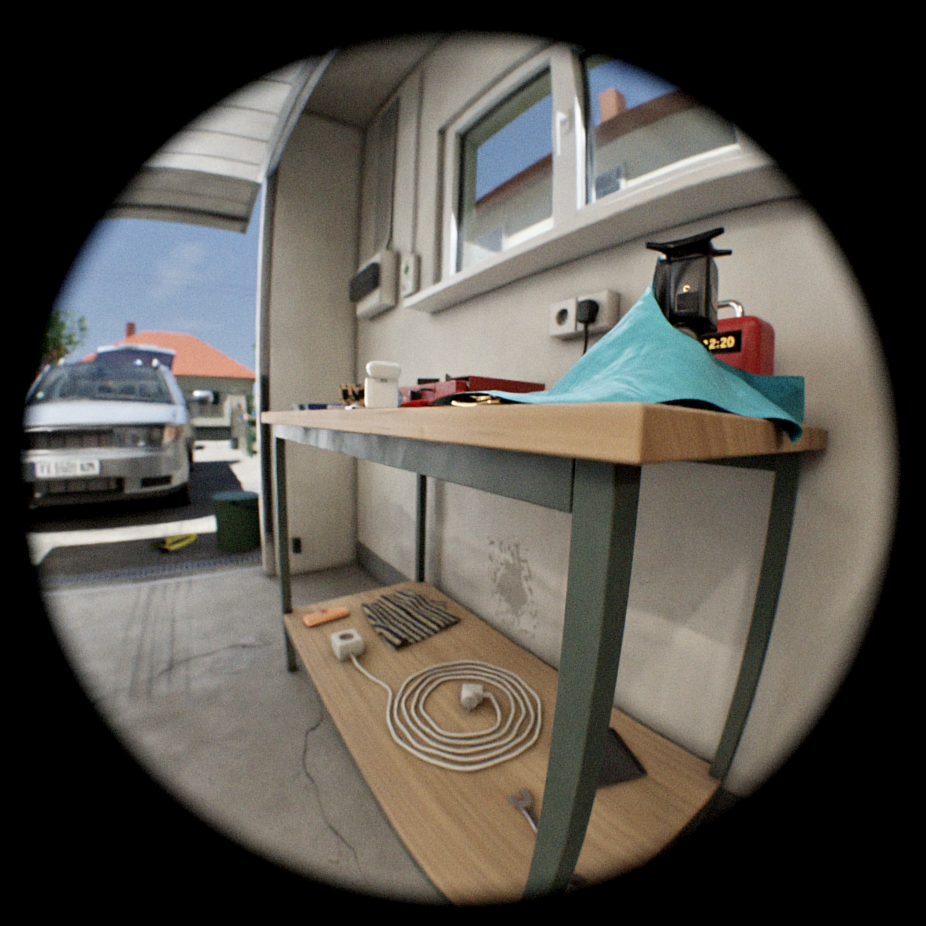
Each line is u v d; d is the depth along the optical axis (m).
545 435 0.222
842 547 0.506
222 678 1.145
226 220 2.119
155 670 1.130
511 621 1.150
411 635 1.099
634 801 0.569
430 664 0.972
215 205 1.972
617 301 0.805
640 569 0.802
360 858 0.627
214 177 1.694
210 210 2.021
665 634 0.757
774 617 0.555
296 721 0.999
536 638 1.066
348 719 0.763
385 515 1.872
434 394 0.876
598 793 0.593
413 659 0.991
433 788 0.607
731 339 0.499
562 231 0.775
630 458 0.179
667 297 0.363
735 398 0.318
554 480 0.256
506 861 0.473
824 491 0.528
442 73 1.301
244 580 1.905
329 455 2.070
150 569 1.927
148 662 1.164
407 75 1.523
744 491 0.630
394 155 1.637
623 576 0.238
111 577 1.773
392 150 1.625
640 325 0.374
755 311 0.595
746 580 0.629
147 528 2.647
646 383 0.324
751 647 0.563
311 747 0.913
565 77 0.853
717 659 0.669
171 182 1.661
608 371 0.370
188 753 0.826
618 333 0.392
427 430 0.331
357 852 0.641
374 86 1.590
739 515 0.638
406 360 1.617
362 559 2.154
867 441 0.472
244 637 1.395
